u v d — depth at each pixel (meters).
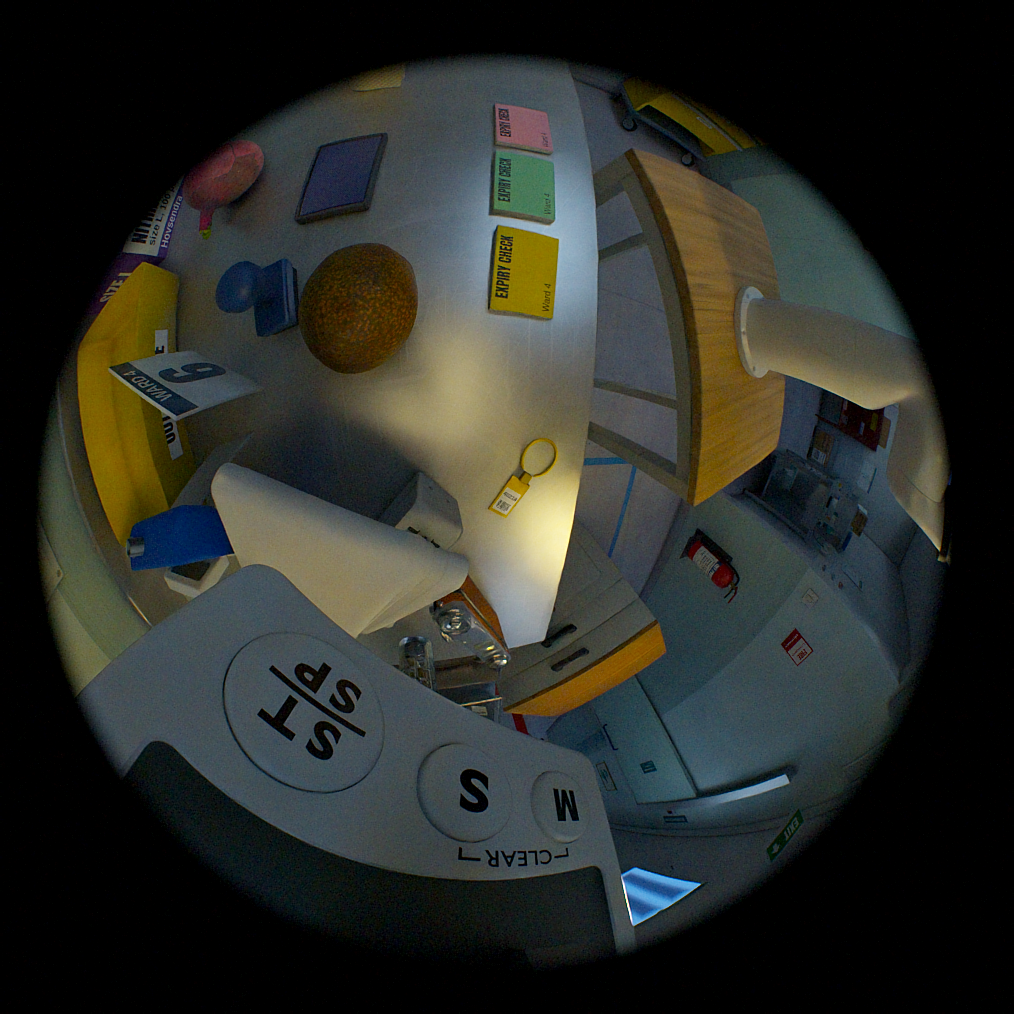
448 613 0.205
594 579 1.142
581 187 0.096
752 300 0.133
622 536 1.685
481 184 0.091
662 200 0.083
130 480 0.095
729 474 0.281
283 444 0.168
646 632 0.841
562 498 0.262
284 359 0.135
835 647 0.390
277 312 0.098
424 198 0.092
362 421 0.180
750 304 0.136
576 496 0.265
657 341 1.013
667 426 1.301
